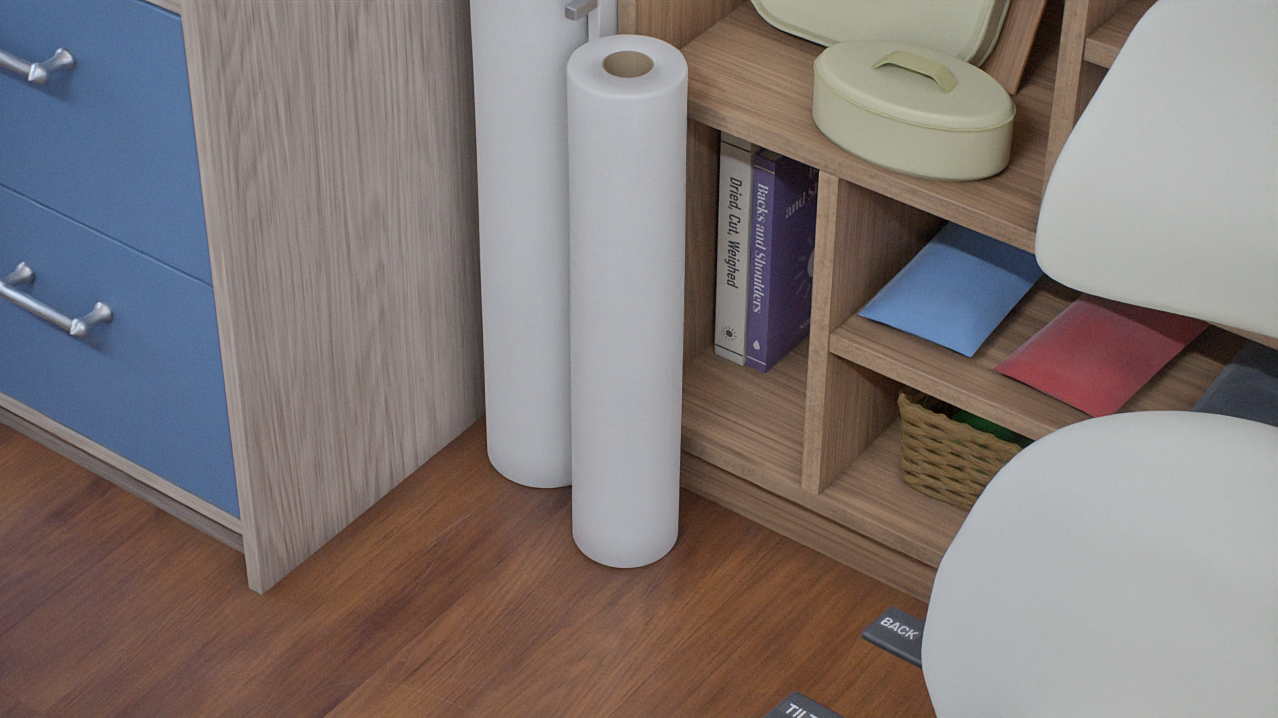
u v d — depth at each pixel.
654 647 2.237
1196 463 1.532
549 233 2.223
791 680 2.207
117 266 2.164
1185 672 1.410
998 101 1.996
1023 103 2.108
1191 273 1.494
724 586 2.299
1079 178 1.484
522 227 2.221
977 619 1.525
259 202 2.072
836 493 2.258
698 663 2.222
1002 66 2.115
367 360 2.286
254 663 2.218
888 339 2.143
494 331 2.314
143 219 2.106
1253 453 1.522
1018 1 2.104
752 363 2.394
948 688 1.501
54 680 2.200
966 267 2.157
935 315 2.123
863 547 2.296
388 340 2.302
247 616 2.264
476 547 2.337
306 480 2.276
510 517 2.370
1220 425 1.547
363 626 2.255
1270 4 1.409
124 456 2.317
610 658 2.226
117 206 2.119
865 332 2.151
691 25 2.173
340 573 2.309
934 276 2.152
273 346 2.161
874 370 2.138
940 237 2.205
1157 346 2.096
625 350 2.163
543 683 2.202
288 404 2.210
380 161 2.190
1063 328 2.098
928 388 2.111
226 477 2.228
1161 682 1.399
